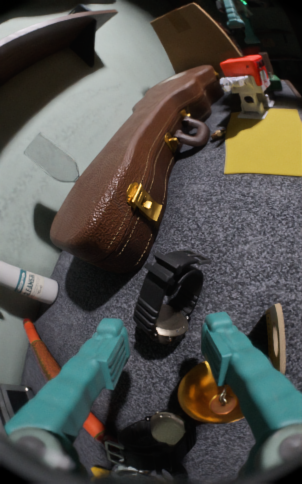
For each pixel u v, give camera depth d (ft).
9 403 0.480
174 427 0.301
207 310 0.517
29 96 0.787
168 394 0.425
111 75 1.291
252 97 0.677
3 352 0.875
